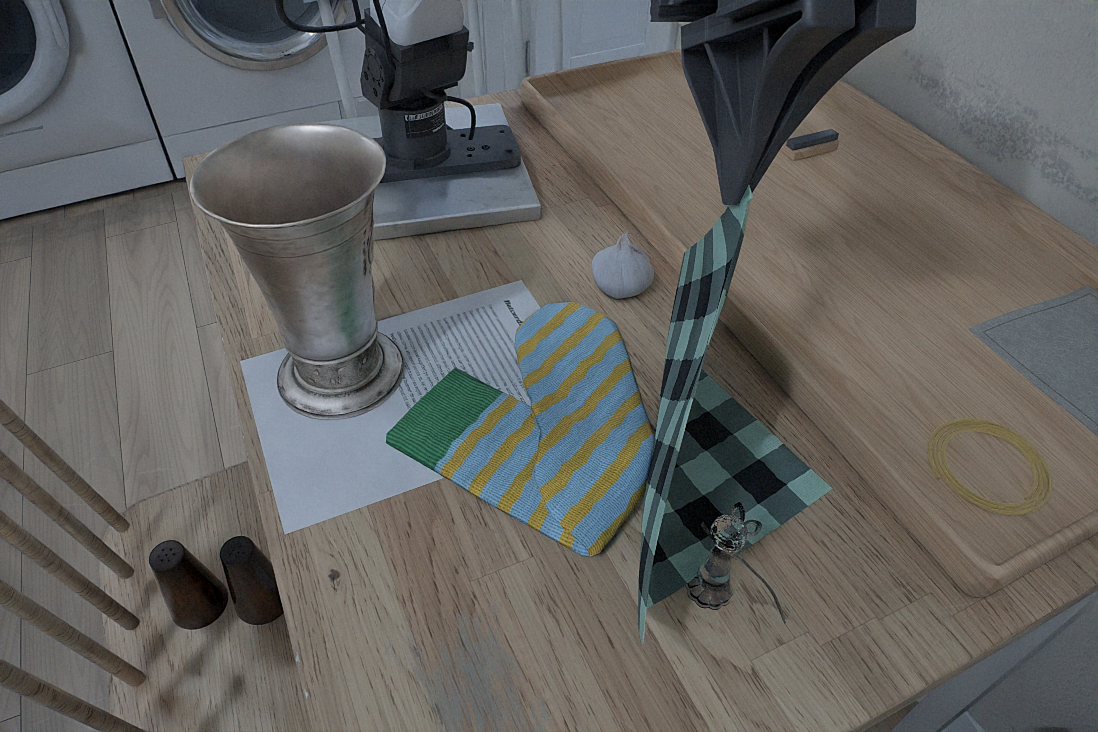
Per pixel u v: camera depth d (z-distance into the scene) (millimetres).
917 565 463
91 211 1989
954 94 778
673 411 445
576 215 719
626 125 826
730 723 397
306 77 2029
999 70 723
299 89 2043
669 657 422
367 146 472
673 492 494
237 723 658
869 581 455
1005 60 714
